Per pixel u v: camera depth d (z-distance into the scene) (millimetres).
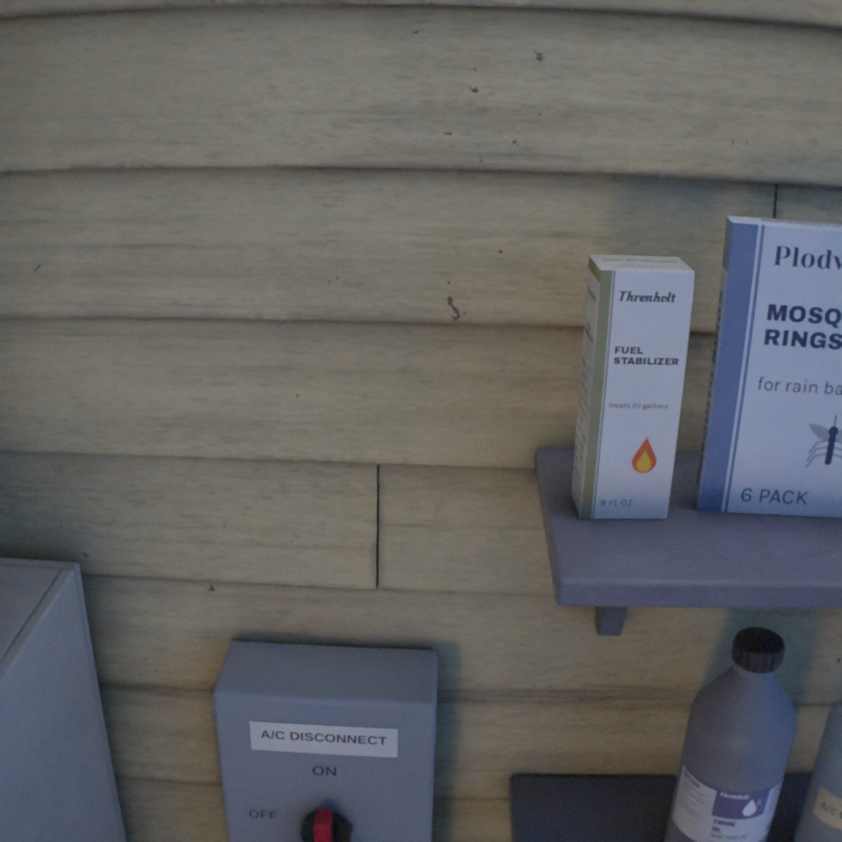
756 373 643
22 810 700
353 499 822
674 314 620
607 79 686
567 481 729
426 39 685
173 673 892
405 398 784
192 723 919
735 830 748
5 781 672
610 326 623
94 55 698
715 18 668
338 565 839
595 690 874
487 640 865
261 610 868
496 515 819
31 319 781
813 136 687
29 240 751
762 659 713
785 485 670
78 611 827
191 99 705
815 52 670
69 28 693
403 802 831
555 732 901
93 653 891
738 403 652
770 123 687
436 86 694
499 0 664
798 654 855
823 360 634
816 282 615
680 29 672
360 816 840
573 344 764
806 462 661
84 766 836
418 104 698
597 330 624
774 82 678
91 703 857
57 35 695
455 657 871
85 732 841
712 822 752
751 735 718
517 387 776
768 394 647
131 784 959
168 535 840
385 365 777
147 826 973
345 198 731
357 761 816
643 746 902
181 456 808
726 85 681
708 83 682
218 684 810
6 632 729
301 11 683
